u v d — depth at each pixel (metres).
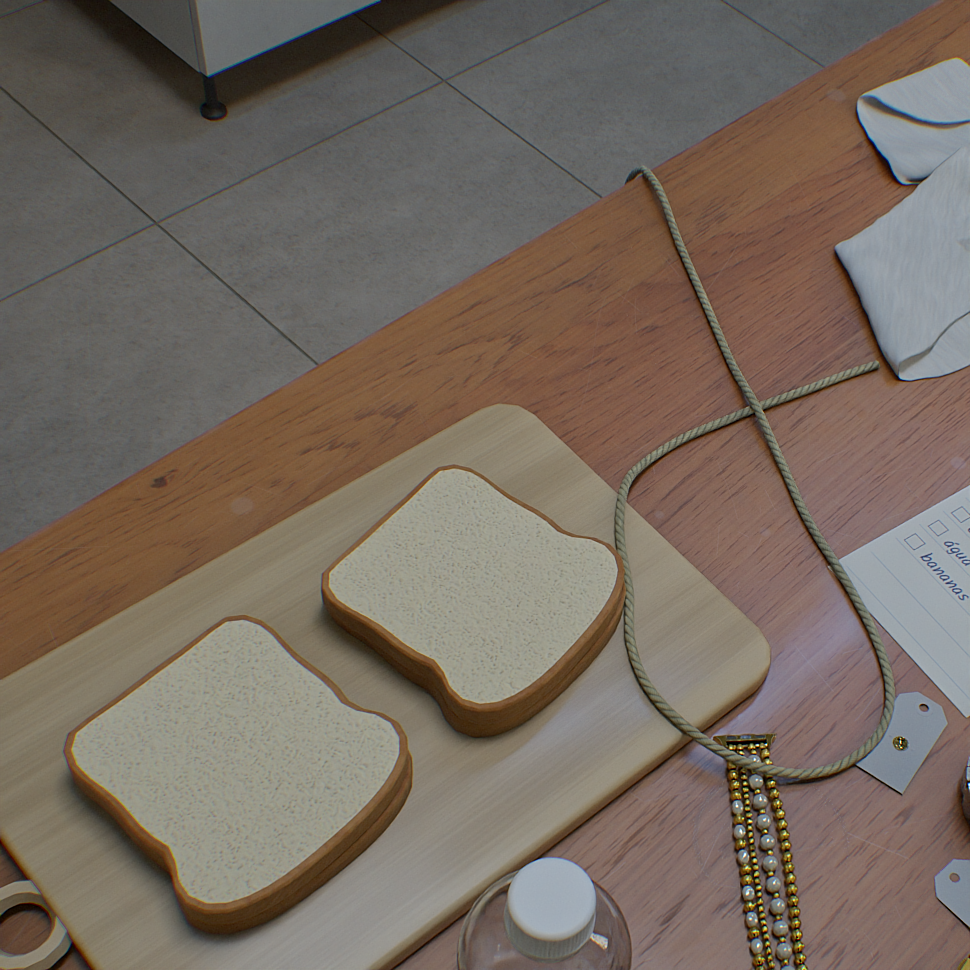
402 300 1.893
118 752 0.604
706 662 0.697
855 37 2.364
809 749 0.693
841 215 0.922
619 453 0.785
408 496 0.700
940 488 0.799
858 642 0.732
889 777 0.688
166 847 0.583
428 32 2.229
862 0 2.428
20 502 1.637
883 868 0.662
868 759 0.692
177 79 2.092
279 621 0.681
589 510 0.742
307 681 0.635
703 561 0.750
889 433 0.818
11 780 0.619
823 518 0.776
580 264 0.866
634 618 0.707
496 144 2.097
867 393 0.834
